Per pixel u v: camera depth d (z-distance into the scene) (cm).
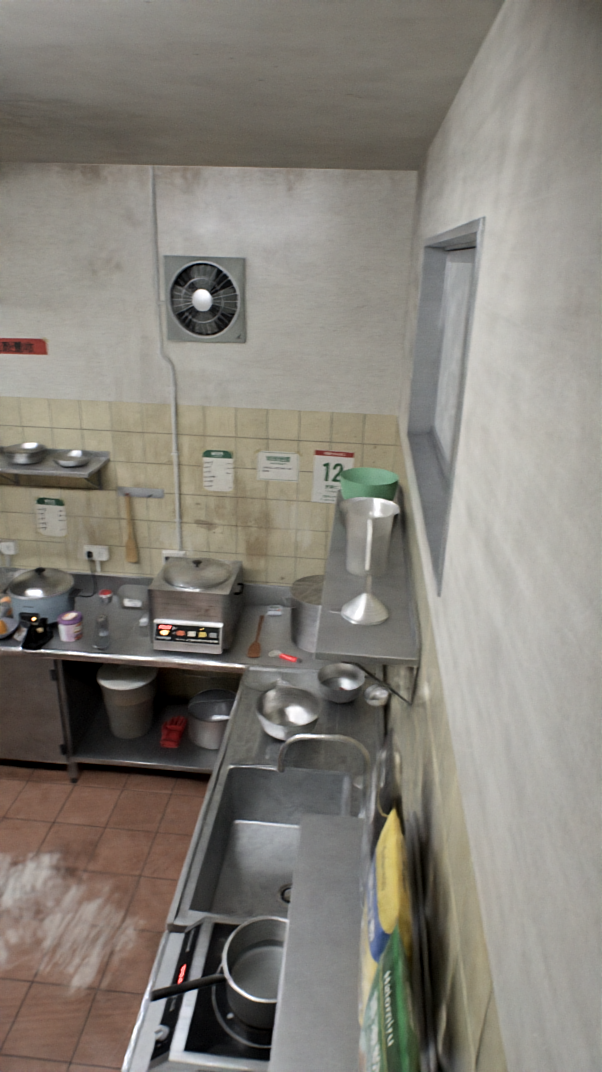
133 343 318.3
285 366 315.9
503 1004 64.0
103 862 303.9
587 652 47.4
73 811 331.1
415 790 148.2
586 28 56.7
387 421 321.3
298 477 335.7
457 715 99.7
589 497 49.0
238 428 329.2
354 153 239.6
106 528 356.1
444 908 100.7
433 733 124.6
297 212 290.7
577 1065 44.6
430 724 130.1
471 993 78.4
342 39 116.1
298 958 114.6
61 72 143.3
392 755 120.3
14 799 337.2
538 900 55.2
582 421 51.5
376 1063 81.2
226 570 323.2
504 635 72.9
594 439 48.7
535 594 61.7
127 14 107.3
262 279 302.3
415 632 158.6
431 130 193.5
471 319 107.8
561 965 48.8
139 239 300.7
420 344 226.4
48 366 326.1
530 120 75.7
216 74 141.1
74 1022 240.7
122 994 250.2
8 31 117.5
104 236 301.5
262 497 341.6
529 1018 55.6
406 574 193.6
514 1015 60.1
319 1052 101.2
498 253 89.9
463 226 122.0
